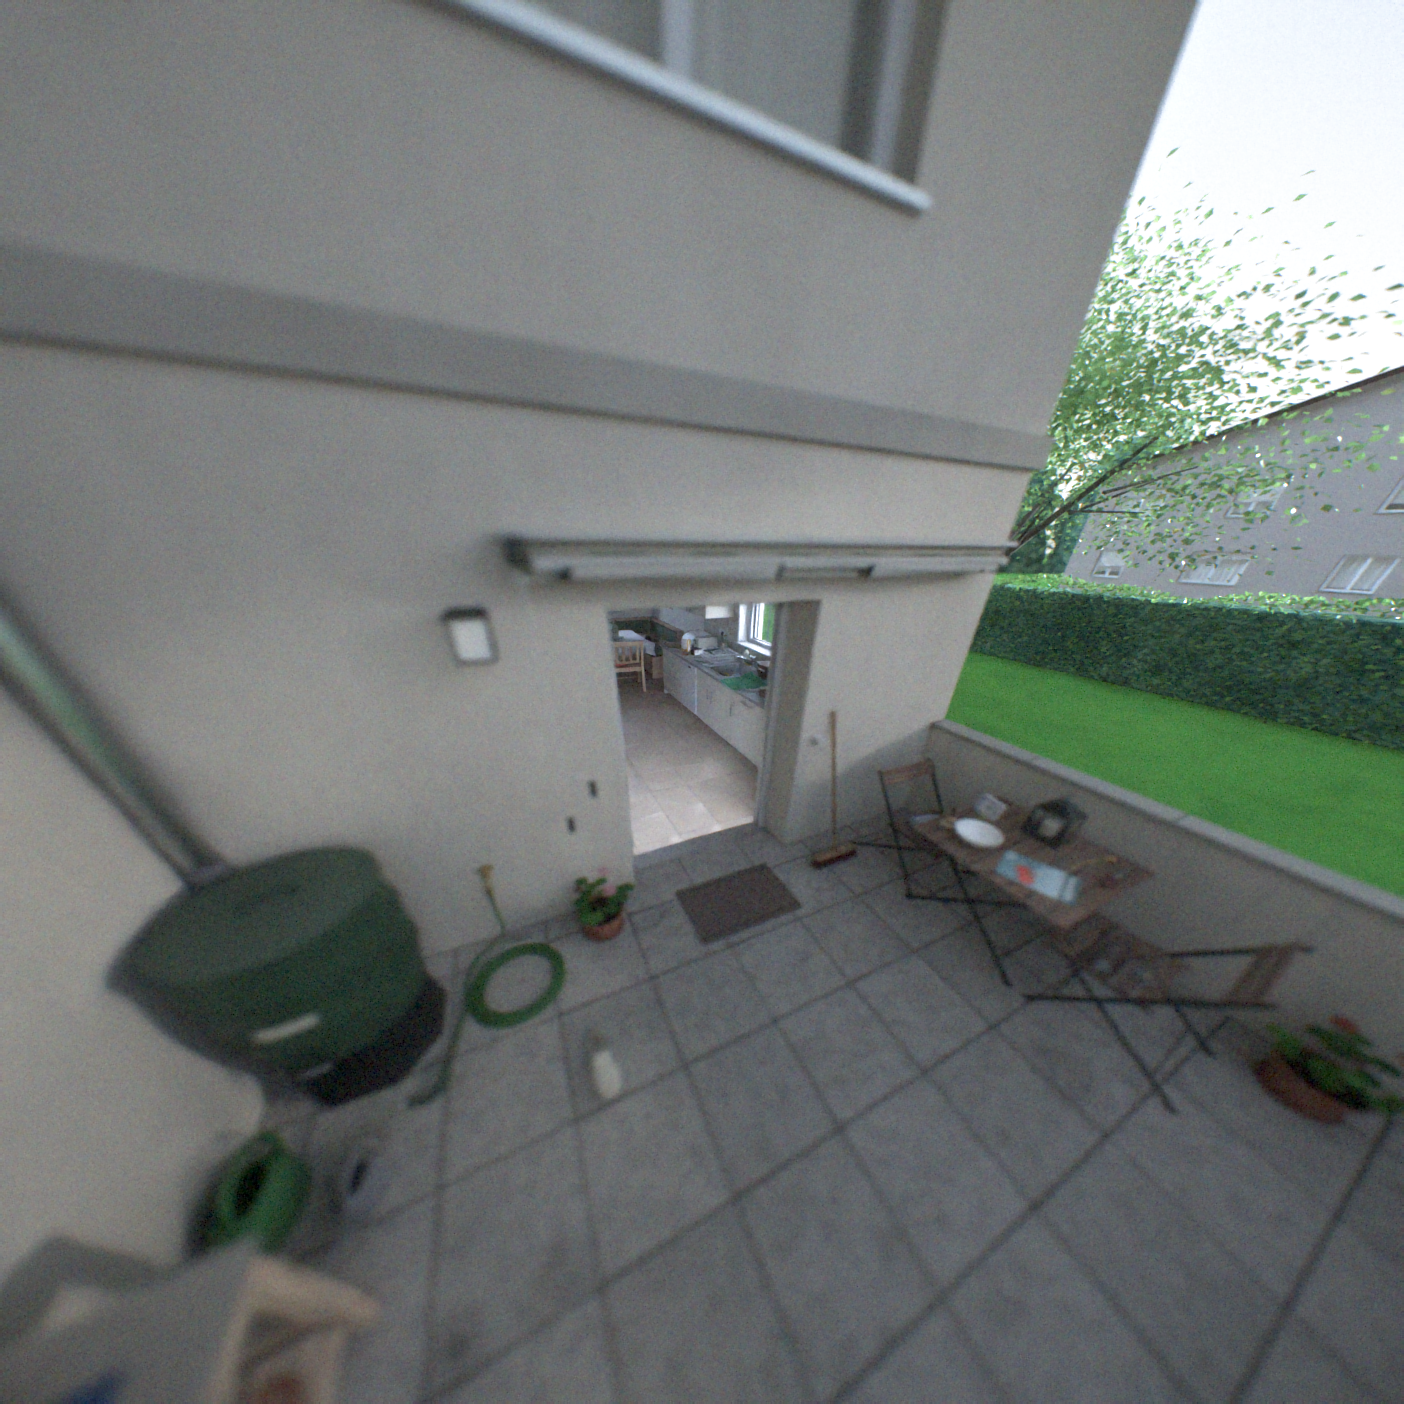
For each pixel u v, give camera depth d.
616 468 1.415
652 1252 1.230
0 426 0.907
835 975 2.024
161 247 0.884
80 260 0.836
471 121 0.967
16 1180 0.870
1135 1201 1.338
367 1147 1.430
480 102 0.960
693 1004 1.887
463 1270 1.193
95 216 0.839
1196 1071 1.675
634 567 1.407
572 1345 1.084
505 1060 1.674
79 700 1.108
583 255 1.144
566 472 1.363
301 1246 1.229
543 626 1.561
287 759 1.427
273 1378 0.933
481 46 0.926
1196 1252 1.243
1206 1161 1.428
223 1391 0.706
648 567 1.425
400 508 1.238
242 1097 1.441
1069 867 1.922
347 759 1.503
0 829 0.975
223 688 1.269
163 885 1.337
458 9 0.885
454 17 0.896
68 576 1.043
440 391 1.140
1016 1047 1.745
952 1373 1.055
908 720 2.795
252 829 1.485
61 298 0.847
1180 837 1.895
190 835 1.351
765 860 2.747
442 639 1.446
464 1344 1.083
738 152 1.172
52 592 1.045
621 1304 1.144
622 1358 1.068
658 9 1.098
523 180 1.040
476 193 1.019
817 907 2.400
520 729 1.716
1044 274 1.706
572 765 1.898
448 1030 1.772
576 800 1.999
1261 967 1.414
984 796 2.287
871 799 3.076
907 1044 1.750
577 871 2.220
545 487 1.359
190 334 0.929
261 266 0.945
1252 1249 1.251
